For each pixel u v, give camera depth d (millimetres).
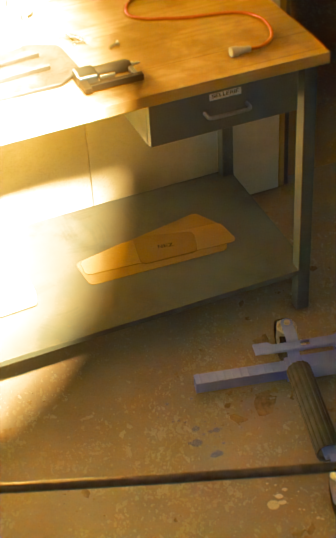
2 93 2761
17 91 2765
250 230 3518
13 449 3066
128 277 3367
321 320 3415
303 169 3123
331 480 2779
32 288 3256
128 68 2815
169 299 3280
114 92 2760
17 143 3446
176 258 3424
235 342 3358
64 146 3521
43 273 3401
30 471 3001
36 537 2828
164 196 3682
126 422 3126
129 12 3104
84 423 3130
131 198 3683
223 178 3747
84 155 3571
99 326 3203
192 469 2982
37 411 3175
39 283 3365
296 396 3037
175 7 3115
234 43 2931
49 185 3586
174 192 3697
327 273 3587
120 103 2723
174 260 3416
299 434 3059
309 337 3359
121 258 3433
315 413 2949
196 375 3134
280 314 3446
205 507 2879
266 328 3400
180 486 2938
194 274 3363
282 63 2840
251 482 2936
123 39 2978
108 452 3043
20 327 3215
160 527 2836
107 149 3592
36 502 2917
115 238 3519
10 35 2930
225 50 2903
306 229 3267
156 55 2899
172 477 1929
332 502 2853
